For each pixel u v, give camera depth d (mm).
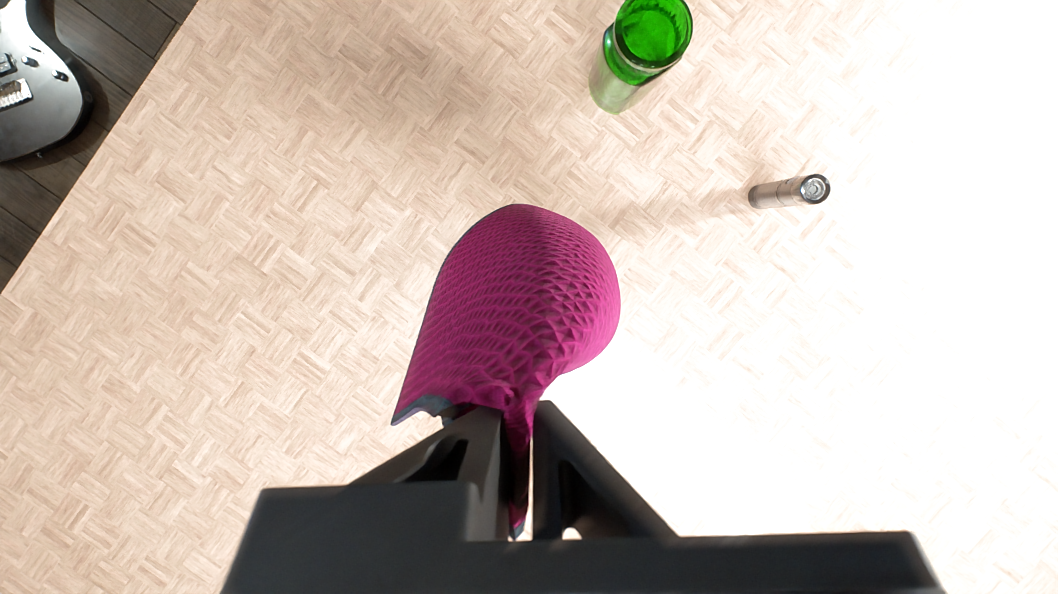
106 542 652
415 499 83
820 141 593
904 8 577
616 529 108
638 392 624
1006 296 607
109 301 621
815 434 626
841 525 637
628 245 607
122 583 657
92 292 621
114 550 652
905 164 594
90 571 656
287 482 641
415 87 593
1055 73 582
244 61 592
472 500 83
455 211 606
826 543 73
